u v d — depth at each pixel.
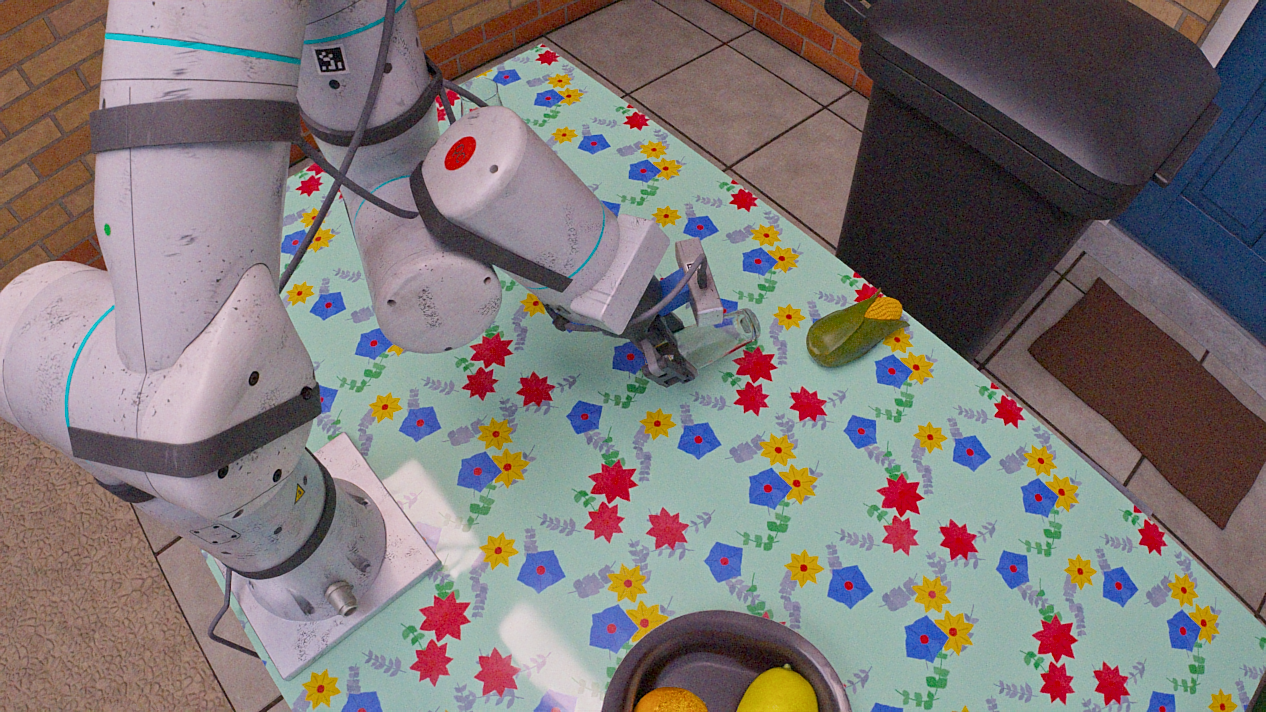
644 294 0.654
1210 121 0.885
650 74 2.302
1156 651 0.673
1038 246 0.973
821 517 0.763
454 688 0.671
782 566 0.736
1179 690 0.649
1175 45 0.914
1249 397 1.663
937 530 0.754
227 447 0.362
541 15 2.360
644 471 0.792
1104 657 0.674
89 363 0.354
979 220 1.031
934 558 0.737
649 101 2.227
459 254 0.526
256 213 0.357
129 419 0.346
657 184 1.023
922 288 1.230
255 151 0.343
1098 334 1.760
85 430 0.355
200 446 0.346
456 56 2.244
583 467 0.795
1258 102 1.436
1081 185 0.823
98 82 1.515
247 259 0.361
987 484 0.781
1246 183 1.565
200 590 1.418
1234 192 1.606
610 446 0.808
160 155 0.314
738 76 2.300
